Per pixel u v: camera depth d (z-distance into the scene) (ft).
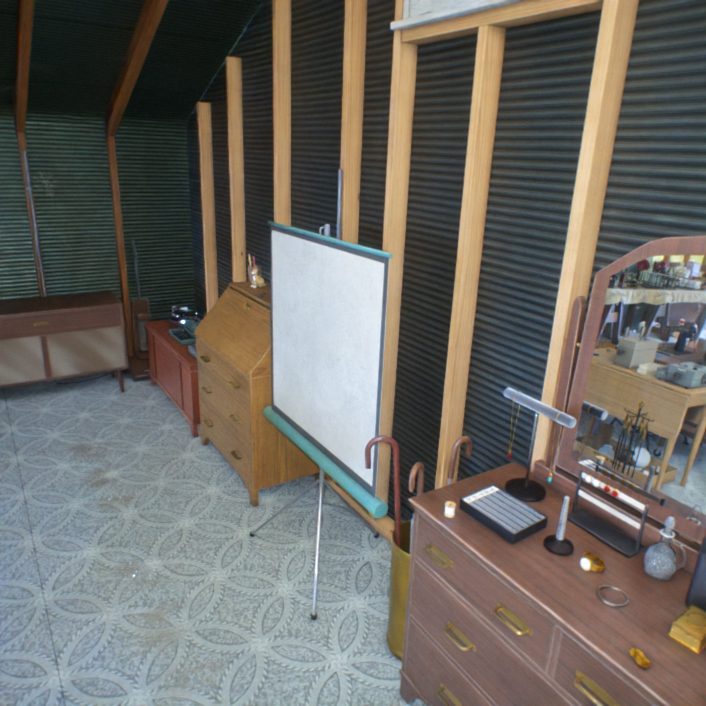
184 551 9.223
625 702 4.203
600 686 4.373
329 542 9.565
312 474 11.546
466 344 7.645
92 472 11.322
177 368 13.111
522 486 6.233
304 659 7.355
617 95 5.444
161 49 12.189
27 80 11.592
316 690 6.940
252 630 7.766
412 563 6.272
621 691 4.218
